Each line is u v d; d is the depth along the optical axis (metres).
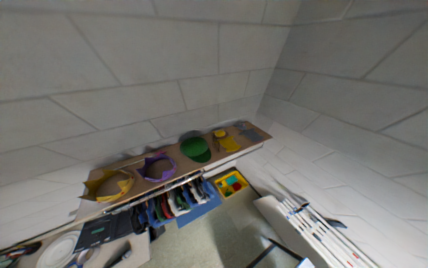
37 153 0.426
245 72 0.573
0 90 0.277
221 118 0.786
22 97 0.303
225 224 1.531
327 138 0.582
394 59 0.333
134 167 0.619
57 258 0.810
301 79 0.558
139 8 0.277
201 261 1.273
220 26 0.378
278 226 1.384
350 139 0.506
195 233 1.462
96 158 0.570
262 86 0.718
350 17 0.362
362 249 0.715
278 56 0.589
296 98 0.617
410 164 0.399
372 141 0.451
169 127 0.629
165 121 0.583
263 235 1.437
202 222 1.552
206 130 0.817
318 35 0.438
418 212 0.437
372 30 0.340
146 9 0.282
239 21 0.393
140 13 0.283
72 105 0.363
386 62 0.345
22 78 0.278
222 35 0.401
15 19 0.221
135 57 0.342
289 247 1.333
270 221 1.493
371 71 0.376
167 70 0.408
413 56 0.308
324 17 0.405
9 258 0.769
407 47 0.309
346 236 0.770
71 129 0.415
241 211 1.646
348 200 0.643
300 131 0.692
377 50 0.349
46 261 0.796
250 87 0.675
